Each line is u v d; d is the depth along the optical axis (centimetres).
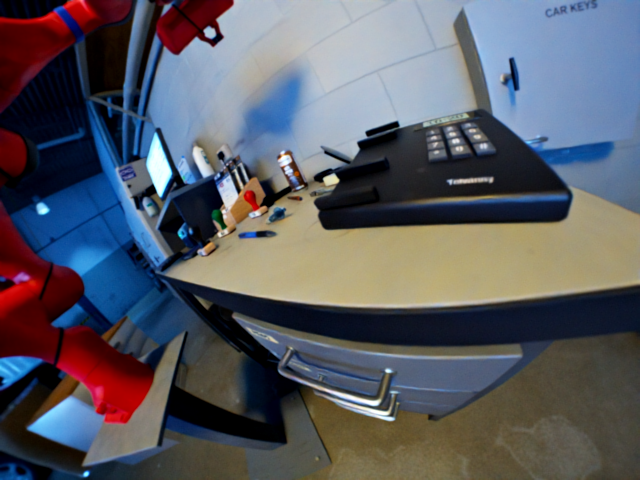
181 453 46.7
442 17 17.4
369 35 28.7
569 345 24.5
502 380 10.0
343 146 57.3
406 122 42.9
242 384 90.7
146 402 19.6
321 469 37.7
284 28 33.5
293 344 18.8
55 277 13.5
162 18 10.3
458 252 7.0
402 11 20.4
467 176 8.0
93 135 227.4
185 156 96.1
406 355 10.7
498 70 16.6
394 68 33.3
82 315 163.0
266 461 43.5
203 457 45.7
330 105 49.2
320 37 33.5
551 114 14.4
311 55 38.7
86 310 177.0
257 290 12.3
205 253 31.8
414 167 11.9
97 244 378.9
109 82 47.4
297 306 9.4
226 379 97.2
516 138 6.6
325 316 8.7
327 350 15.4
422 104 36.9
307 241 16.3
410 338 6.9
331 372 21.8
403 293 6.9
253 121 63.7
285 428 58.1
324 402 67.4
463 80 26.3
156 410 17.7
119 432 12.6
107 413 16.0
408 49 27.6
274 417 64.9
